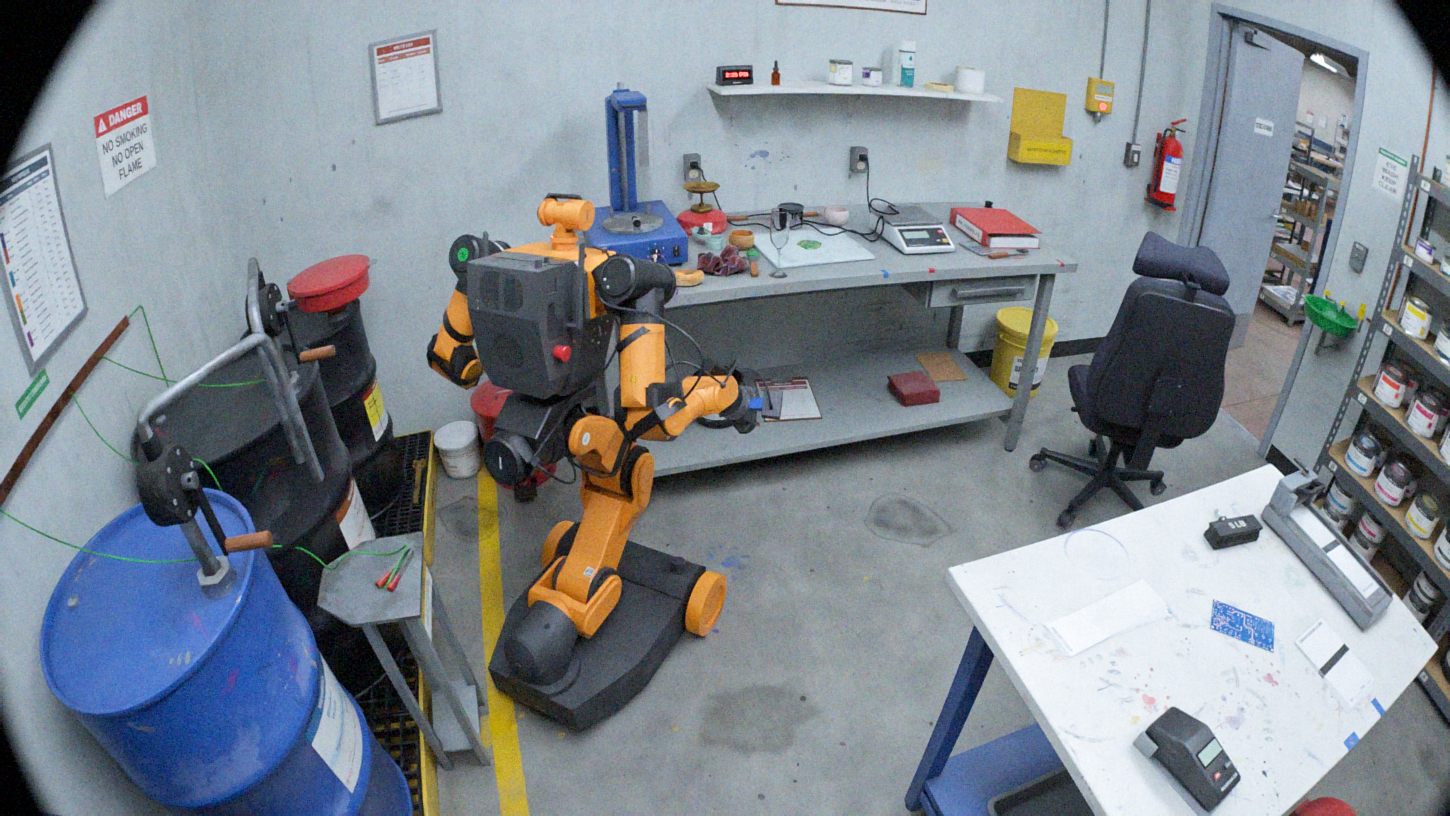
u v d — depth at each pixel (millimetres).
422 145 2215
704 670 2108
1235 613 1106
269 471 1342
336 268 2002
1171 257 1970
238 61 1745
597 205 2567
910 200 2924
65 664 756
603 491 2034
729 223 2616
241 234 2125
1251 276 3615
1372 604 1019
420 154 2231
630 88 2336
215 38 1648
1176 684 997
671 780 1798
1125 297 2055
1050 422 3194
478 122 2237
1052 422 3195
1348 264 2227
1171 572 1207
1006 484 2825
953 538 2574
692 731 1931
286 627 1091
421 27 1956
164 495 793
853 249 2382
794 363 3246
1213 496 1388
